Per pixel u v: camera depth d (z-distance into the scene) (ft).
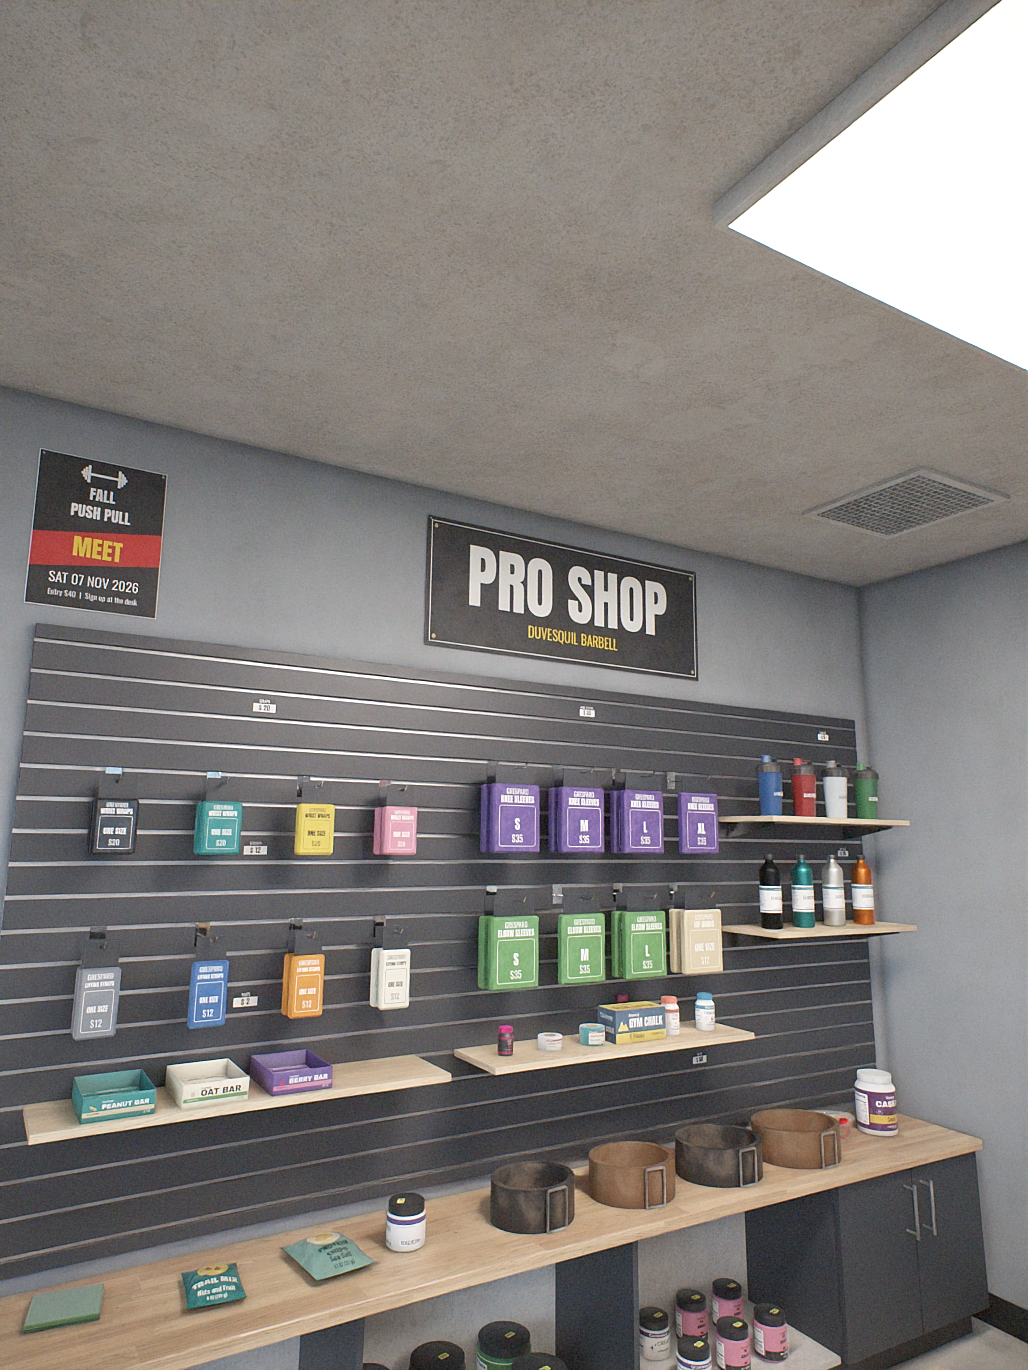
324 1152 7.621
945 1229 9.651
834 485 9.022
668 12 3.948
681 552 10.908
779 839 10.964
